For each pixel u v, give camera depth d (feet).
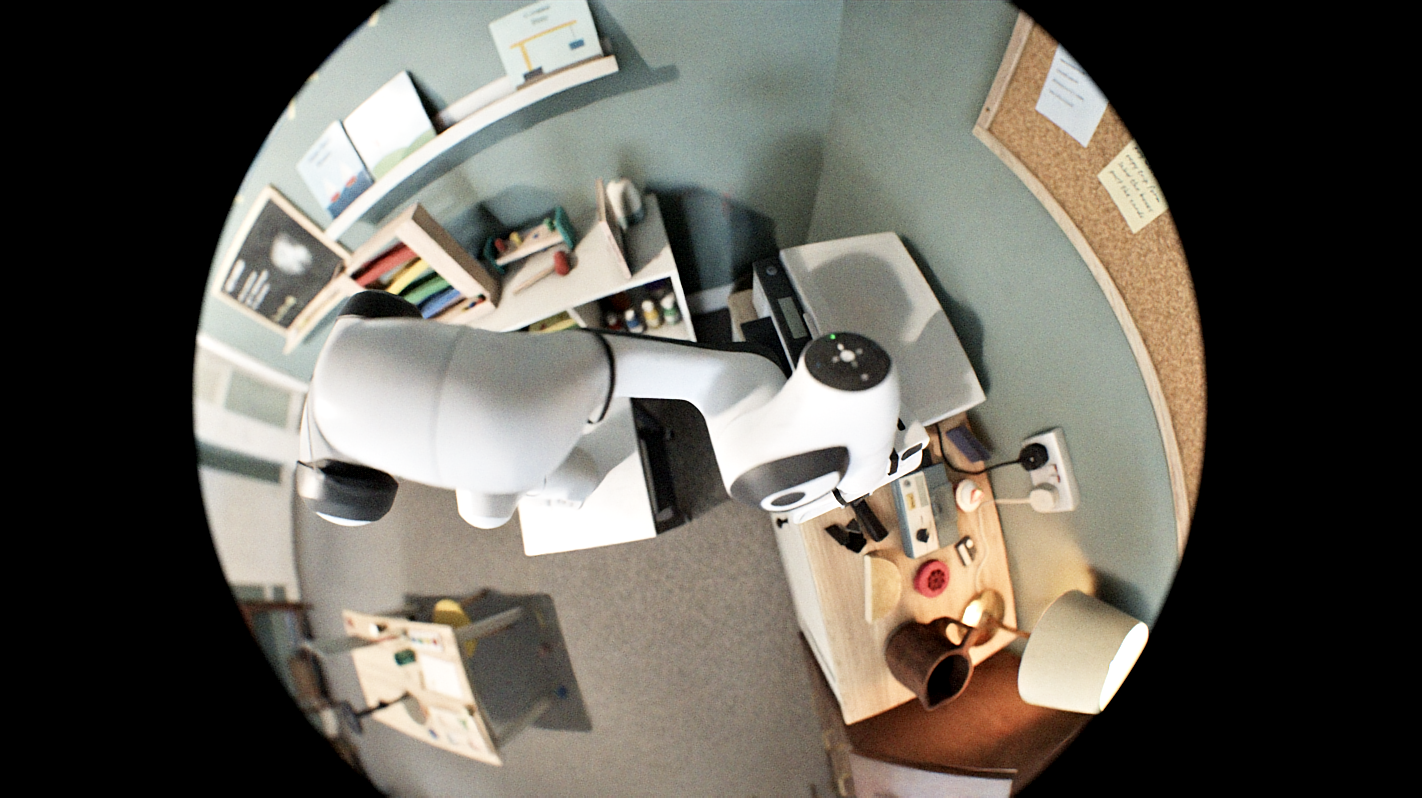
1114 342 0.735
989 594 1.529
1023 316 1.312
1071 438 1.096
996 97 0.777
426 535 4.648
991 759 0.643
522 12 0.997
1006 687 1.112
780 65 1.840
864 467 0.956
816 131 2.540
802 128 2.499
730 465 0.888
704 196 3.179
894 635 1.540
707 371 1.054
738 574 4.034
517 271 2.823
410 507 4.855
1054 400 1.200
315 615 4.178
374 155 1.339
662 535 4.307
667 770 3.071
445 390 0.469
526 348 0.608
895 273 1.798
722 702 3.447
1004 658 1.404
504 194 2.435
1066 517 1.130
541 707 3.279
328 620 4.133
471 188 2.220
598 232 2.824
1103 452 0.869
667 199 3.111
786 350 1.899
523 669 3.793
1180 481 0.365
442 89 1.283
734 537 4.195
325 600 4.324
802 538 1.952
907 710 1.474
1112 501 0.794
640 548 4.281
